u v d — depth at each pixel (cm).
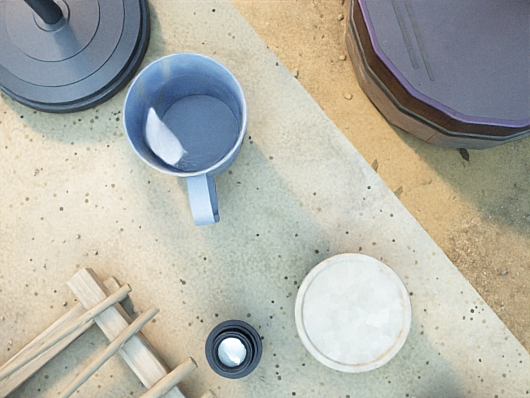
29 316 61.7
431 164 142.7
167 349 61.0
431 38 118.8
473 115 117.3
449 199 142.1
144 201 62.4
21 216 62.6
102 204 62.5
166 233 62.0
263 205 62.0
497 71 117.9
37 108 62.1
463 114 117.4
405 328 55.1
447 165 142.6
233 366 55.0
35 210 62.6
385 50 118.8
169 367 60.9
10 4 60.9
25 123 63.4
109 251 62.0
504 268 140.2
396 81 119.2
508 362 60.2
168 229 62.1
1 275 62.1
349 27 133.4
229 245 61.8
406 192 142.3
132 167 62.7
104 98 62.3
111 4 60.9
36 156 63.1
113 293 57.6
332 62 145.1
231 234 61.8
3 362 61.3
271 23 146.2
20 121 63.5
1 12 61.1
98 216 62.4
